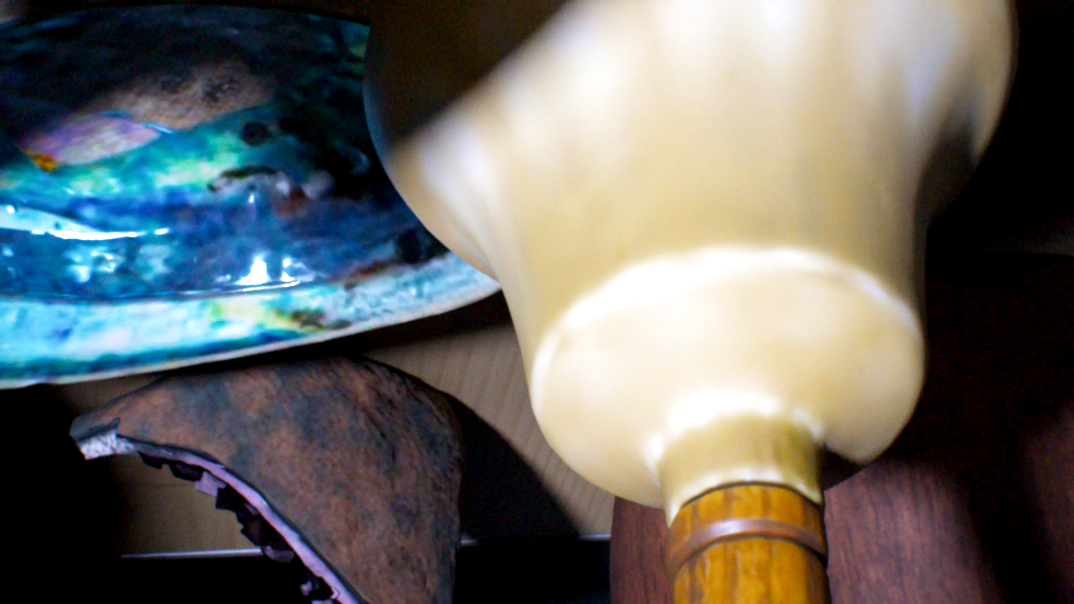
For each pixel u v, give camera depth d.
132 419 0.404
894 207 0.227
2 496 0.496
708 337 0.215
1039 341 0.361
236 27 0.320
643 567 0.383
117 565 1.630
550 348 0.223
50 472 0.486
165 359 0.361
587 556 1.670
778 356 0.216
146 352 0.359
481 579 1.653
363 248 0.351
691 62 0.227
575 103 0.230
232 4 0.267
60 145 0.346
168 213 0.360
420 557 0.429
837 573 0.349
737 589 0.202
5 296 0.347
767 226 0.215
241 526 0.526
